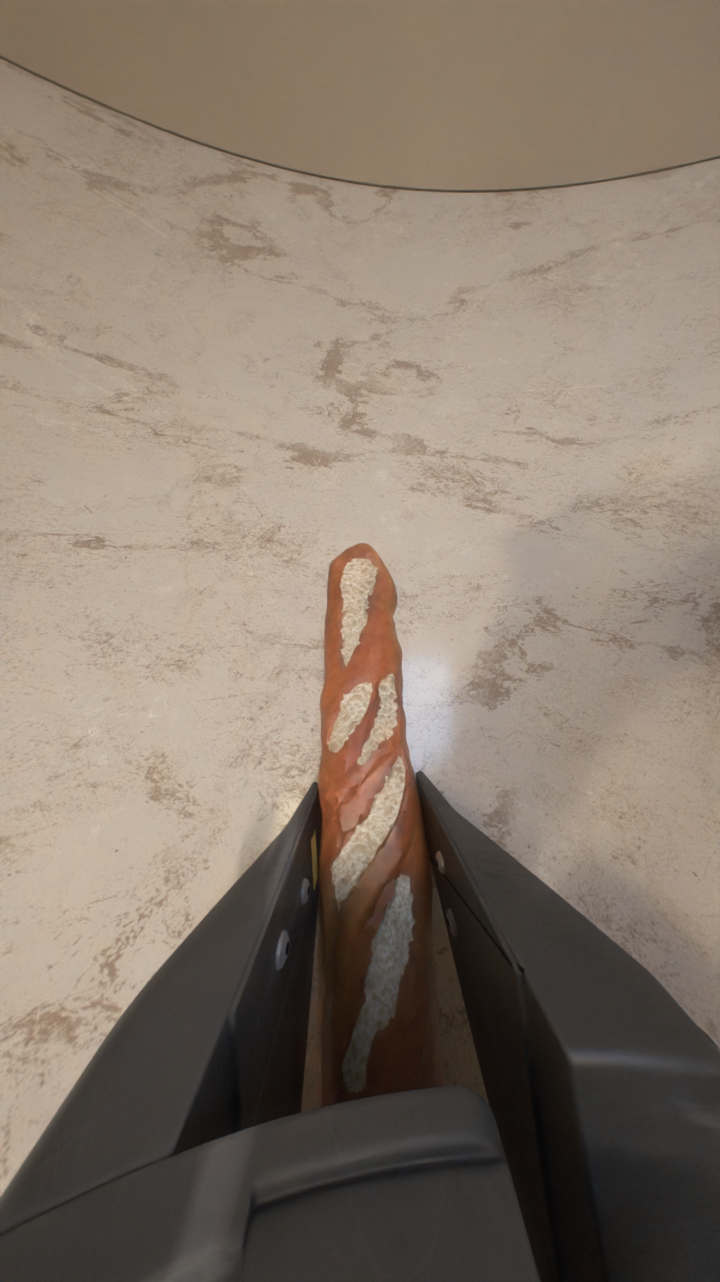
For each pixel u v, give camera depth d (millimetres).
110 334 240
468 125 312
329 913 93
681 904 117
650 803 129
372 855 96
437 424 224
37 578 163
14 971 107
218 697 141
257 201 314
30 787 126
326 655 131
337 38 298
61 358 227
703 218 303
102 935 109
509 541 183
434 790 105
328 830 101
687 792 131
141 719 136
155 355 237
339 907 93
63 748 131
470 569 175
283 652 151
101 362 229
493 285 285
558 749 136
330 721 115
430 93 306
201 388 228
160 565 169
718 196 311
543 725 140
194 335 248
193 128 330
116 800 124
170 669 146
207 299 264
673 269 283
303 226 307
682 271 281
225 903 69
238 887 73
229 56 308
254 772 129
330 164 328
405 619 160
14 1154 96
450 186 330
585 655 155
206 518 184
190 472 197
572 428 222
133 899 112
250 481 197
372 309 272
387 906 91
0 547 169
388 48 297
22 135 307
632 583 172
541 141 317
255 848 118
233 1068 53
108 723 136
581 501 196
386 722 114
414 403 232
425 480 202
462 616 162
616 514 192
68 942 109
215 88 317
